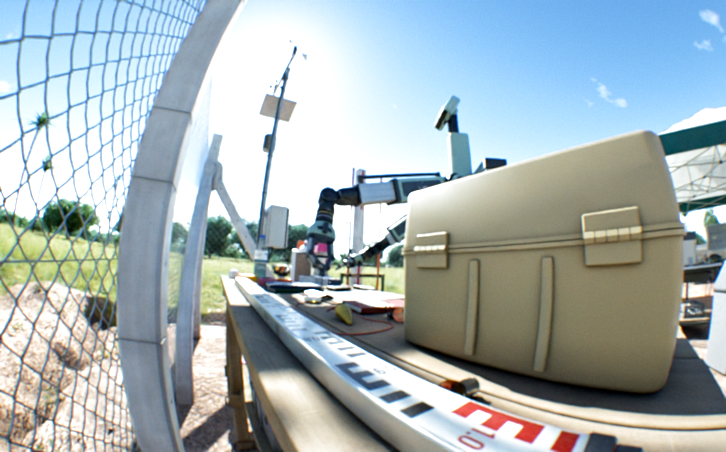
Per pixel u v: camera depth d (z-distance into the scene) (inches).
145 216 18.26
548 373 6.22
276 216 78.71
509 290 8.20
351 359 7.85
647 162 4.21
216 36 22.60
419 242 12.30
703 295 74.30
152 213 18.66
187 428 31.30
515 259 8.16
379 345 12.48
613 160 5.27
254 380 8.21
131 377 15.06
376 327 16.53
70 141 7.43
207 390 47.71
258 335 12.42
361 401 5.50
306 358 8.74
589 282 5.70
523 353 7.22
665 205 3.69
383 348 11.98
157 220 18.89
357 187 33.21
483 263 9.34
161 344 17.82
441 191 11.91
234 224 96.85
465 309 9.78
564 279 6.46
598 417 3.49
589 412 3.88
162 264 19.27
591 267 5.71
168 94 19.76
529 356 7.00
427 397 5.17
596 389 4.84
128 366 15.17
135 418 14.03
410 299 12.69
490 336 8.55
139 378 15.51
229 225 1872.23
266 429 22.85
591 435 2.25
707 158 60.00
